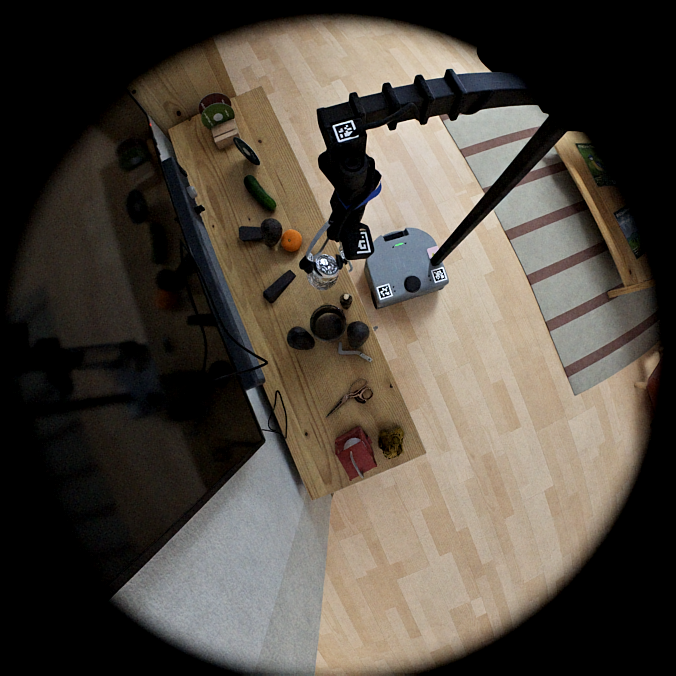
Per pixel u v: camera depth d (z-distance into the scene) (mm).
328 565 1430
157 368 383
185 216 748
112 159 450
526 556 1378
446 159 1487
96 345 288
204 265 739
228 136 956
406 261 1314
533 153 542
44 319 231
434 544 1408
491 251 1455
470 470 1416
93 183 374
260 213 980
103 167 413
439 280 1304
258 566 535
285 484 881
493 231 1459
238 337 729
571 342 1409
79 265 301
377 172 473
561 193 1442
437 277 1305
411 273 1311
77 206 325
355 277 1484
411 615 1395
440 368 1445
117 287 360
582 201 1434
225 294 754
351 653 1399
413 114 412
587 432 1390
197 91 956
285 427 946
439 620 1385
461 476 1417
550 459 1396
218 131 959
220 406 520
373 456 849
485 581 1384
